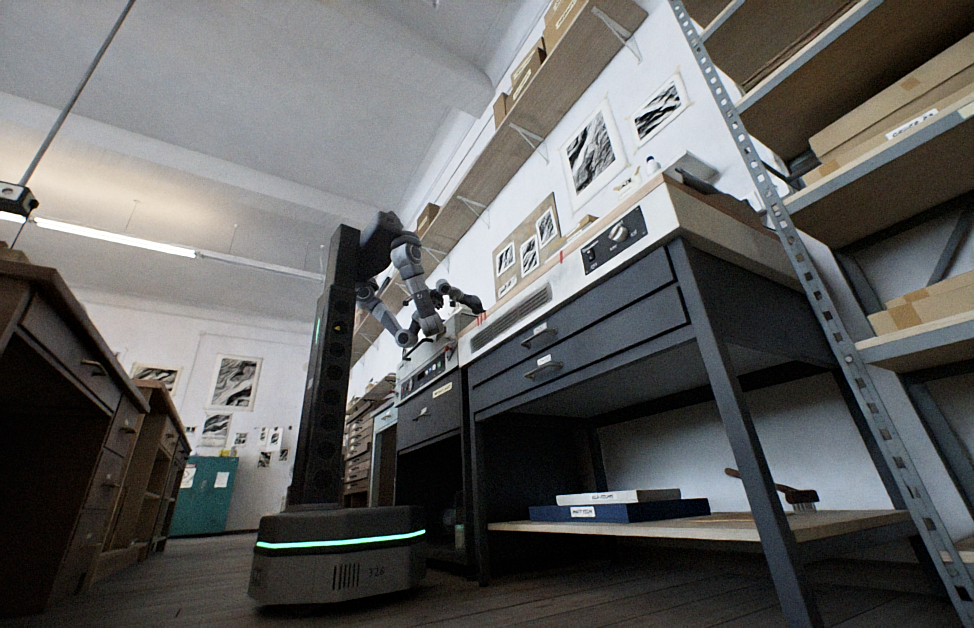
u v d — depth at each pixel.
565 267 1.119
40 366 0.997
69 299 0.927
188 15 3.142
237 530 6.439
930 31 0.955
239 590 1.440
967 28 0.953
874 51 0.992
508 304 1.351
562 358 1.095
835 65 1.020
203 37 3.291
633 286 0.924
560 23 2.192
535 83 2.345
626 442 1.705
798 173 1.180
